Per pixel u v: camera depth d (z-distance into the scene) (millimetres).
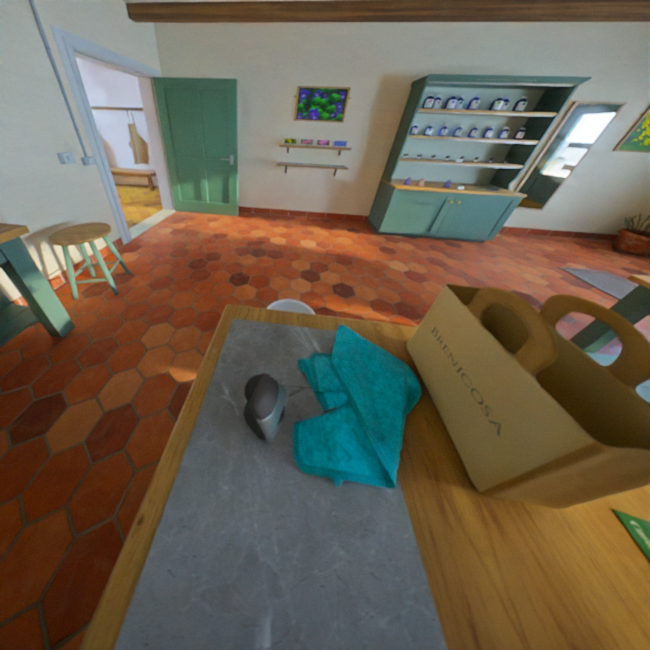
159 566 217
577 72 1960
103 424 855
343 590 210
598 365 246
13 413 875
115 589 206
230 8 1742
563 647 190
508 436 244
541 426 216
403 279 1791
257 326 486
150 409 906
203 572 215
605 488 218
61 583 558
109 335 1213
